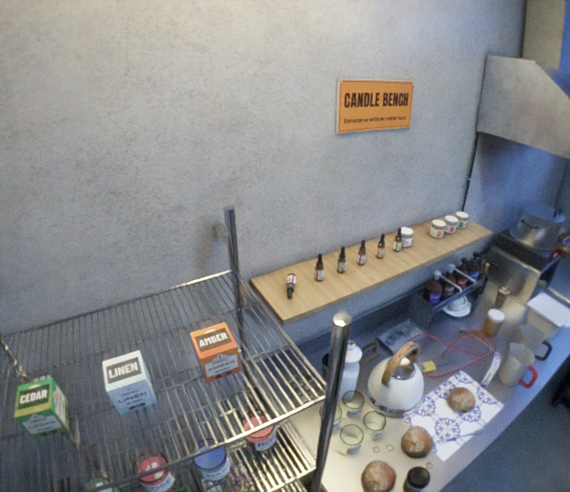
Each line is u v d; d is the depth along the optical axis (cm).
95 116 59.6
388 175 106.5
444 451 88.5
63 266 69.4
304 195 93.8
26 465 87.0
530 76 92.0
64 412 43.4
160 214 76.1
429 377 114.6
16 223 60.1
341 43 77.4
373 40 81.1
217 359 50.4
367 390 108.6
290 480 61.4
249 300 101.6
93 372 85.5
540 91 90.7
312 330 123.5
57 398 42.8
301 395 111.3
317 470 64.0
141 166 69.0
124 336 85.6
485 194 144.6
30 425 38.6
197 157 74.4
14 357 60.9
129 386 44.2
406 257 105.6
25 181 57.8
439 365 117.7
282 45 71.1
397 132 100.0
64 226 65.9
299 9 68.5
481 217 151.9
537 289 155.2
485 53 103.8
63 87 54.0
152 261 80.4
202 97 68.6
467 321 139.0
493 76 104.6
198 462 60.3
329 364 45.9
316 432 98.6
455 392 102.5
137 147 66.8
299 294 90.7
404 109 96.2
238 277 80.8
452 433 93.6
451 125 111.2
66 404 45.5
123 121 62.9
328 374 47.0
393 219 117.6
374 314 136.5
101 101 58.9
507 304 146.8
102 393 90.2
